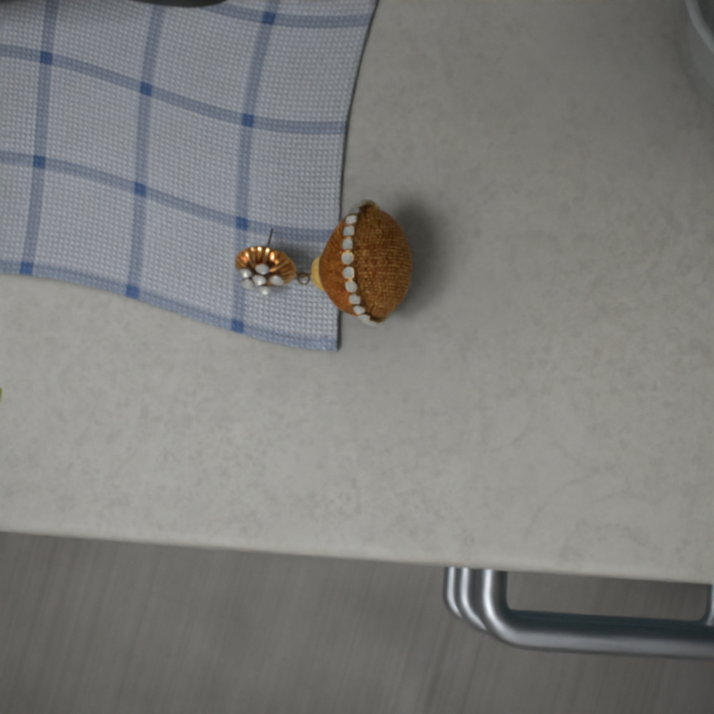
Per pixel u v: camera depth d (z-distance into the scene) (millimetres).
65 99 592
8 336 585
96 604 1472
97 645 1468
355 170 589
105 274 585
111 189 589
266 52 593
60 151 590
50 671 1467
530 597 1467
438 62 592
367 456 580
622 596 1466
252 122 590
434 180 588
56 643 1469
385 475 579
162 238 587
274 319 583
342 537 577
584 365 582
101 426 582
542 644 663
